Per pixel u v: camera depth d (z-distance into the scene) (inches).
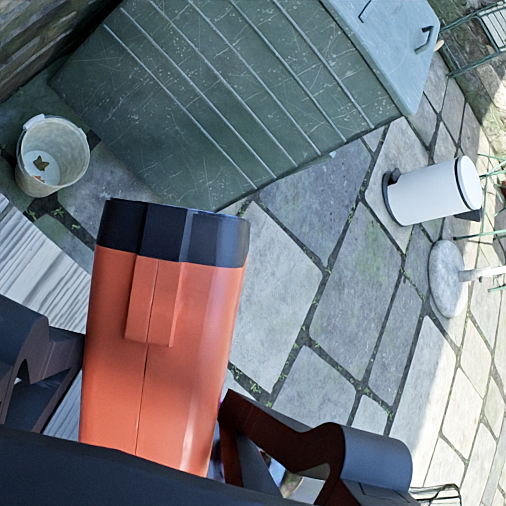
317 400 66.77
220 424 5.93
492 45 117.51
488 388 112.80
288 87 36.23
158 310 4.66
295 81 35.53
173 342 4.77
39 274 12.02
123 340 4.78
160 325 4.66
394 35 34.21
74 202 46.91
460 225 112.40
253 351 60.11
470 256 114.05
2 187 41.65
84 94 45.38
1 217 41.26
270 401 60.73
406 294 88.08
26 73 40.84
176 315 4.74
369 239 82.04
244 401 5.56
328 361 69.69
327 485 3.46
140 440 4.81
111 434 4.83
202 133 43.81
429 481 86.22
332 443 3.67
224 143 43.76
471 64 120.88
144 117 44.96
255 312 61.40
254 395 59.09
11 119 42.93
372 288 80.32
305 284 68.76
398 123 98.18
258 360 60.44
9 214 11.64
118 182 50.79
